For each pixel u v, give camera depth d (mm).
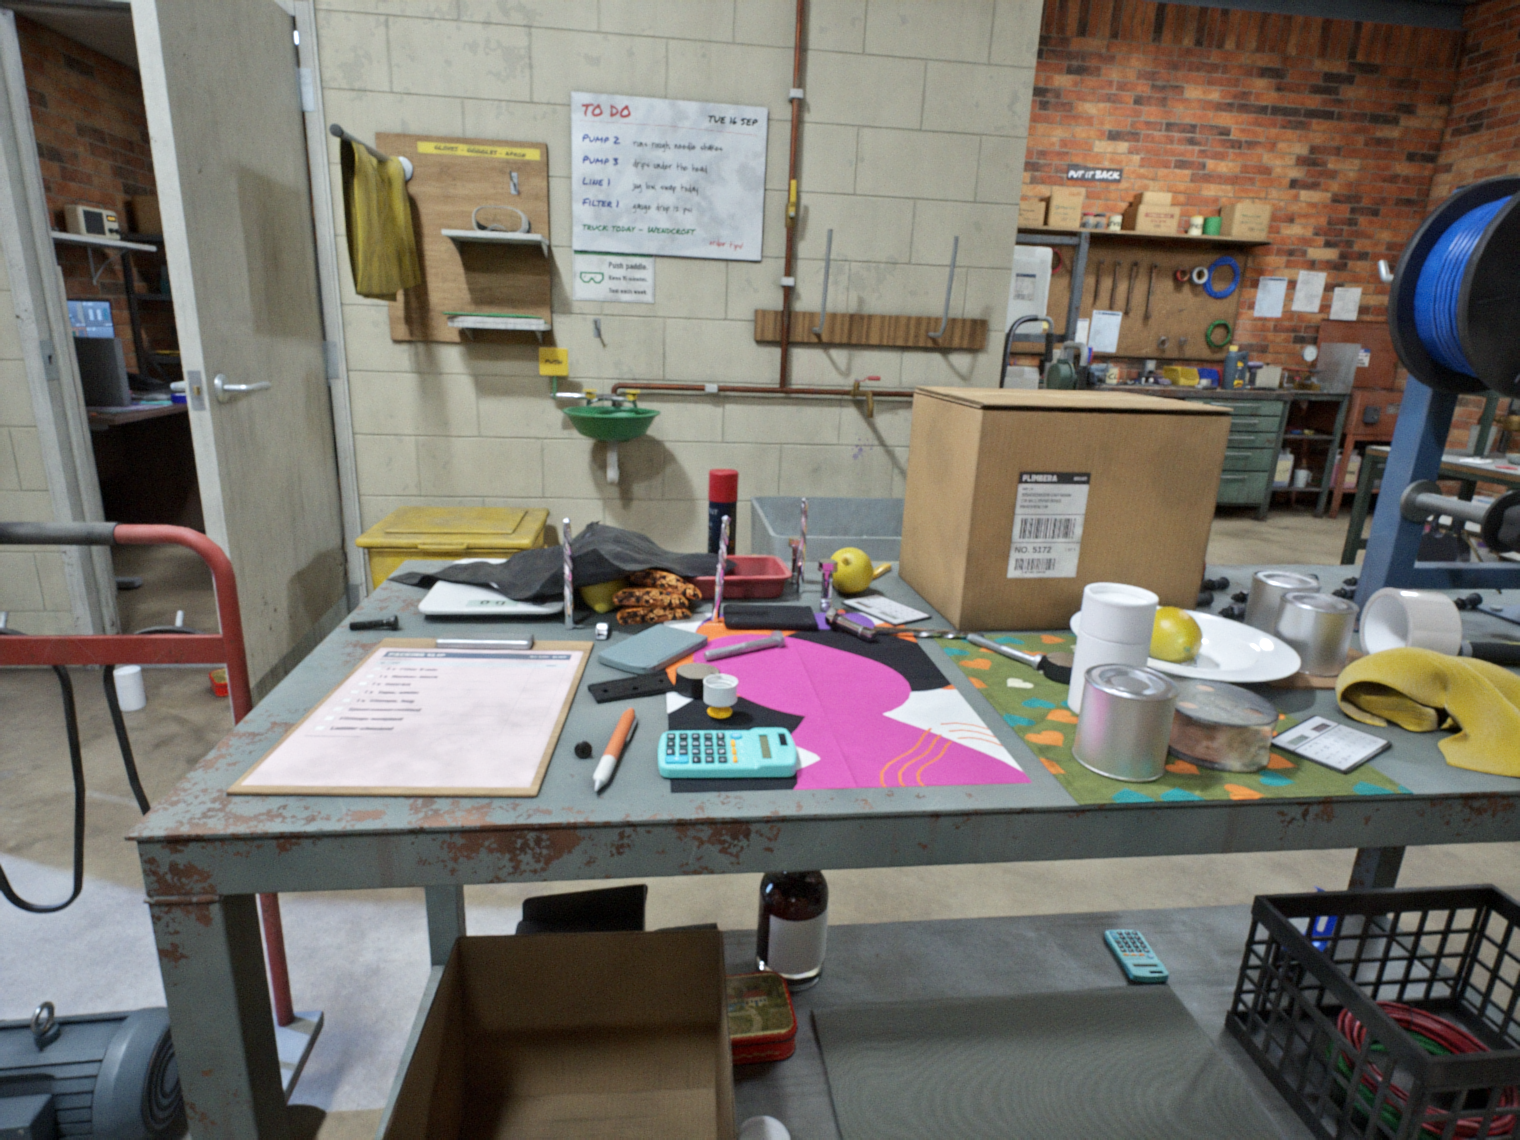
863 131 2693
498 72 2528
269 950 1274
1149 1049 1261
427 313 2670
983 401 973
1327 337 6308
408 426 2774
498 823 613
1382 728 824
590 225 2662
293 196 2418
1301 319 6333
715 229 2709
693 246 2715
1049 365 3365
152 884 598
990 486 994
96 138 4387
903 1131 1116
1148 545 1048
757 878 1923
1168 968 1434
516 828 620
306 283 2515
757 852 649
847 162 2713
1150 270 6070
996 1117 1142
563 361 2676
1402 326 970
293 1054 1266
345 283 2635
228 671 1153
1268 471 5902
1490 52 5741
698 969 1114
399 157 2535
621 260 2709
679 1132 1104
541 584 1058
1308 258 6211
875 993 1354
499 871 627
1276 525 5886
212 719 2551
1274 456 5882
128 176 4656
